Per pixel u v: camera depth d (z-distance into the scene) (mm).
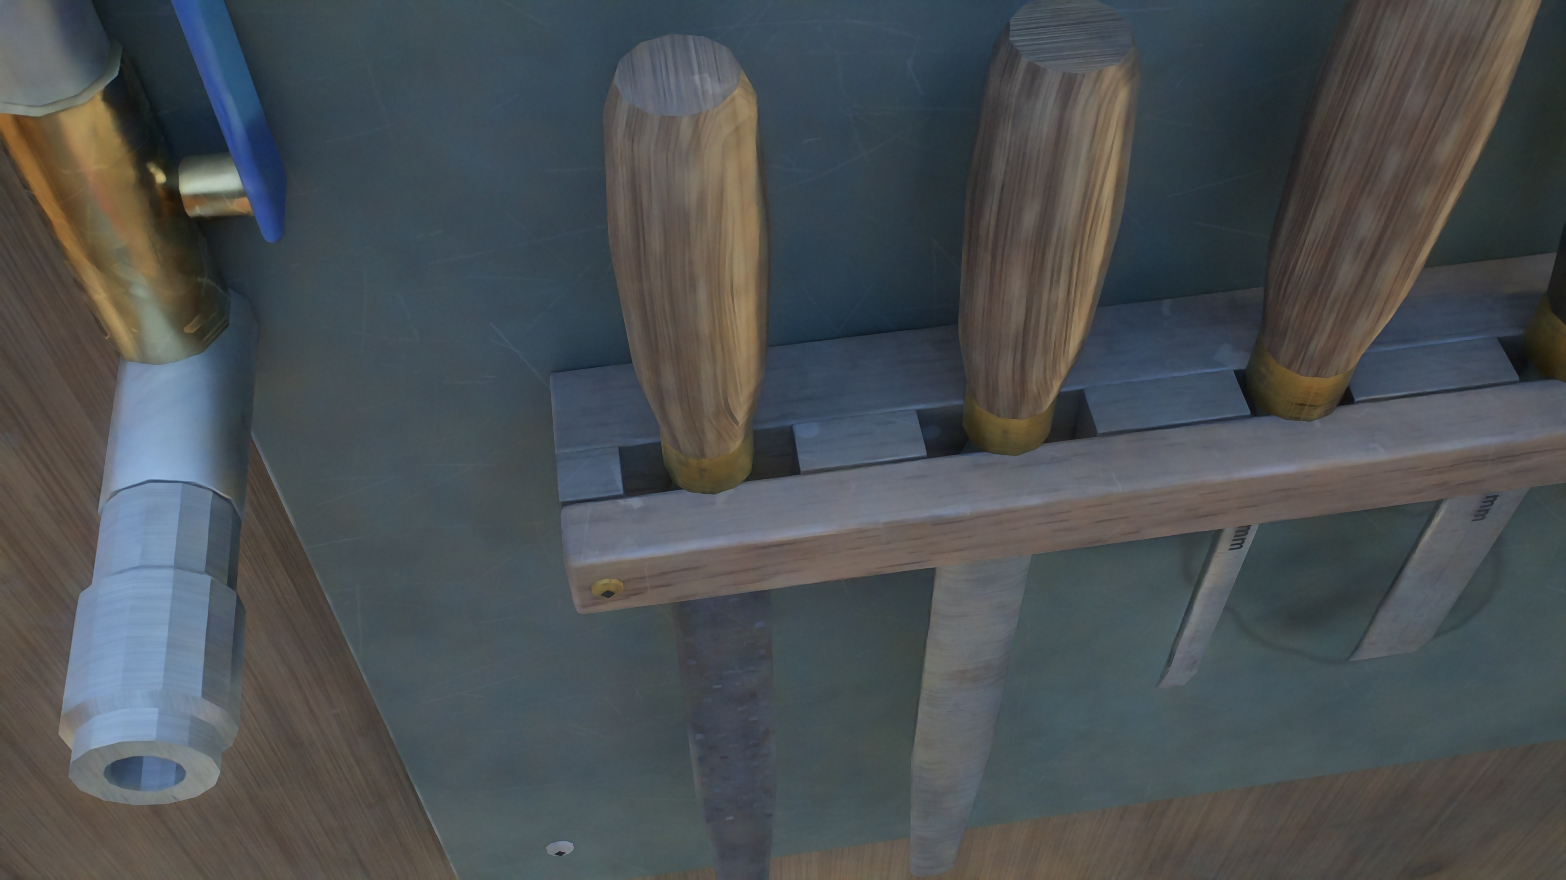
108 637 262
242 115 264
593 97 294
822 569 339
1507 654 550
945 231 337
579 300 337
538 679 462
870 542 333
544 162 305
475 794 516
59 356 353
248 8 268
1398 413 344
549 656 453
